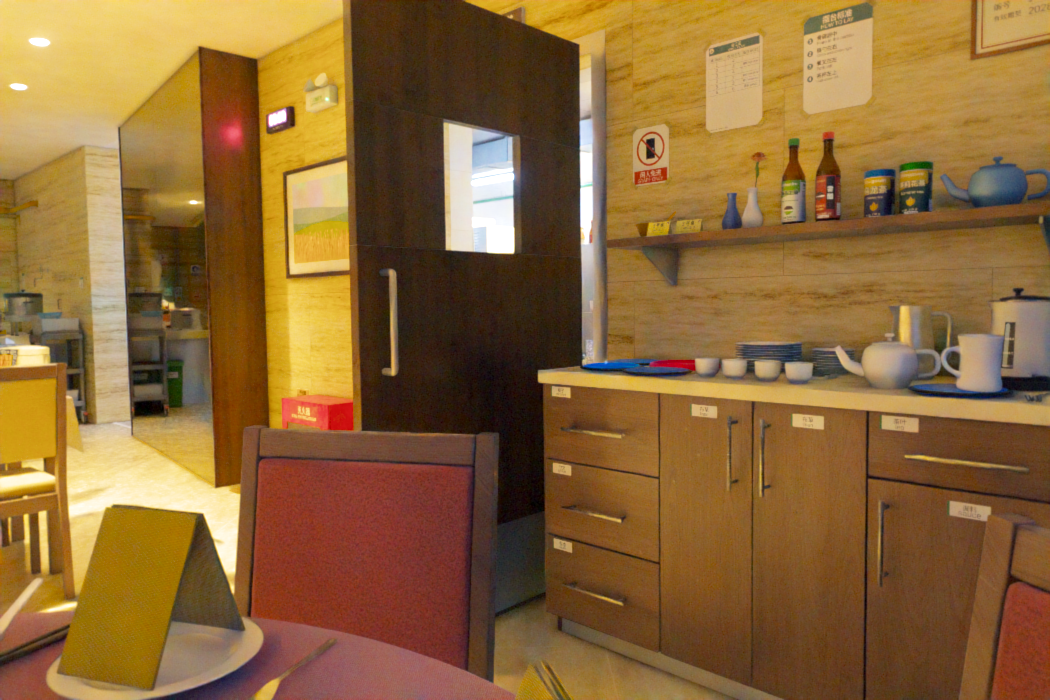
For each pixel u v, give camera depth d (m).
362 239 2.283
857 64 2.321
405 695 0.730
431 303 2.485
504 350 2.738
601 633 2.525
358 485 1.224
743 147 2.598
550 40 2.870
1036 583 0.659
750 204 2.411
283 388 4.911
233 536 3.804
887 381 1.890
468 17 2.567
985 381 1.676
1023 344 1.815
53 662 0.771
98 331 7.563
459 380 2.584
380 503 1.212
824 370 2.290
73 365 8.034
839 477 1.885
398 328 2.390
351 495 1.226
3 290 9.313
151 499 4.566
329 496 1.236
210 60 4.723
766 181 2.547
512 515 2.793
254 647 0.799
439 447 1.203
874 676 1.850
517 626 2.695
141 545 0.766
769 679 2.044
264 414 5.043
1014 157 2.051
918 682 1.780
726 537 2.113
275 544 1.253
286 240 4.738
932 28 2.174
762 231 2.297
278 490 1.259
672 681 2.289
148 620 0.735
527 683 0.430
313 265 4.557
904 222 2.017
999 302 1.870
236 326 4.891
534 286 2.844
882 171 2.150
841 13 2.347
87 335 7.657
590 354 6.214
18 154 7.834
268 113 4.869
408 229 2.408
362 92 2.268
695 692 2.223
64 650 0.747
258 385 5.007
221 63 4.772
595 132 3.035
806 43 2.427
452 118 2.528
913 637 1.782
